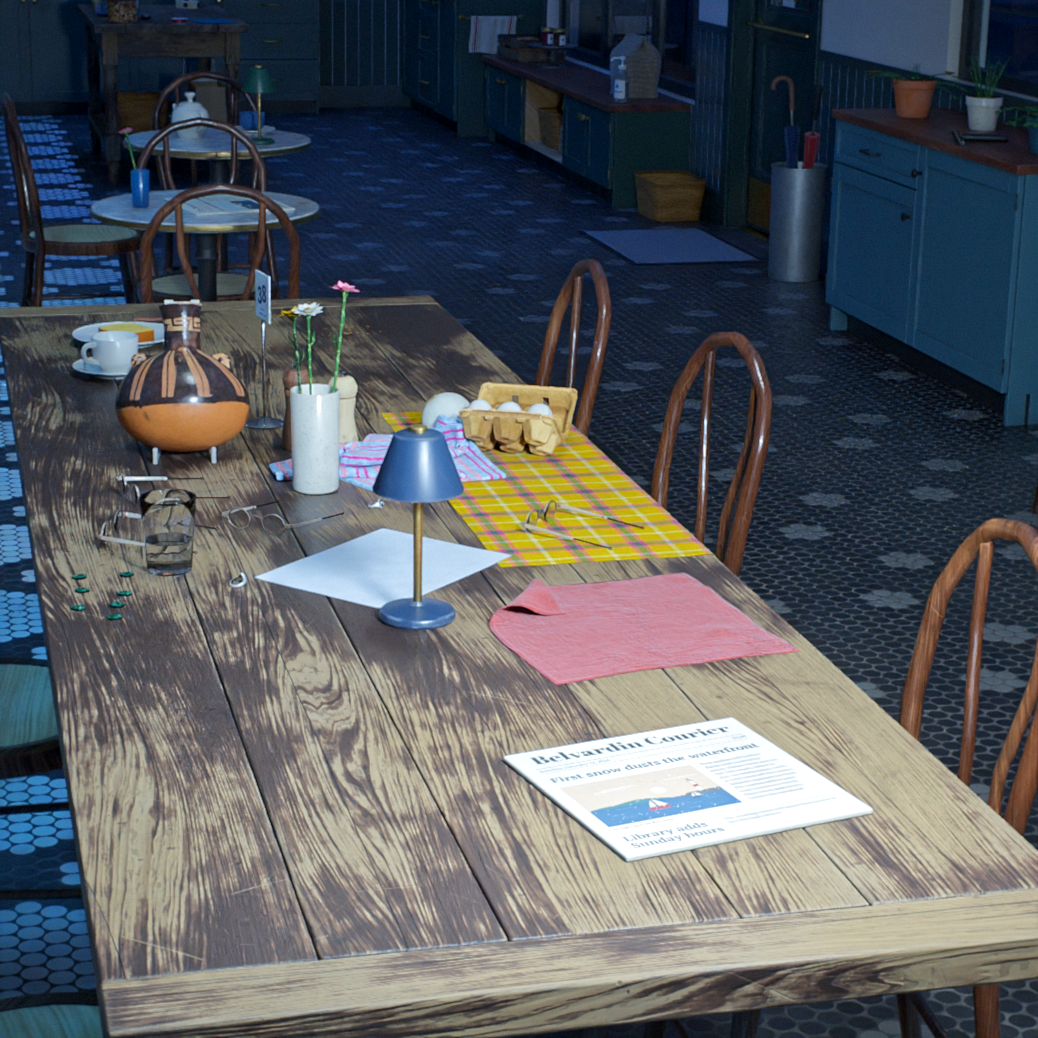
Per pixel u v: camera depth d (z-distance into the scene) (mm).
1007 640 5059
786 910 2054
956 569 2901
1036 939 2016
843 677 2636
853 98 8988
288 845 2167
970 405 7207
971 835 2218
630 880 2108
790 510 6023
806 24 9673
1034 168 6725
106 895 2059
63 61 14104
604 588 2933
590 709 2524
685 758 2376
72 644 2697
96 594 2877
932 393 7357
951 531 5864
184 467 3463
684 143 10985
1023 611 5255
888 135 7645
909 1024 3083
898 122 7709
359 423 3746
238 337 4376
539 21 13490
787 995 1969
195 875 2102
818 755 2407
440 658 2673
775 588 5385
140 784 2302
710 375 3899
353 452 3444
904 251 7567
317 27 14417
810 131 9412
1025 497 6187
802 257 9168
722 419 6970
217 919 2017
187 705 2514
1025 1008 3447
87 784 2299
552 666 2651
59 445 3577
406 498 2710
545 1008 1914
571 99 11517
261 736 2430
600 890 2087
